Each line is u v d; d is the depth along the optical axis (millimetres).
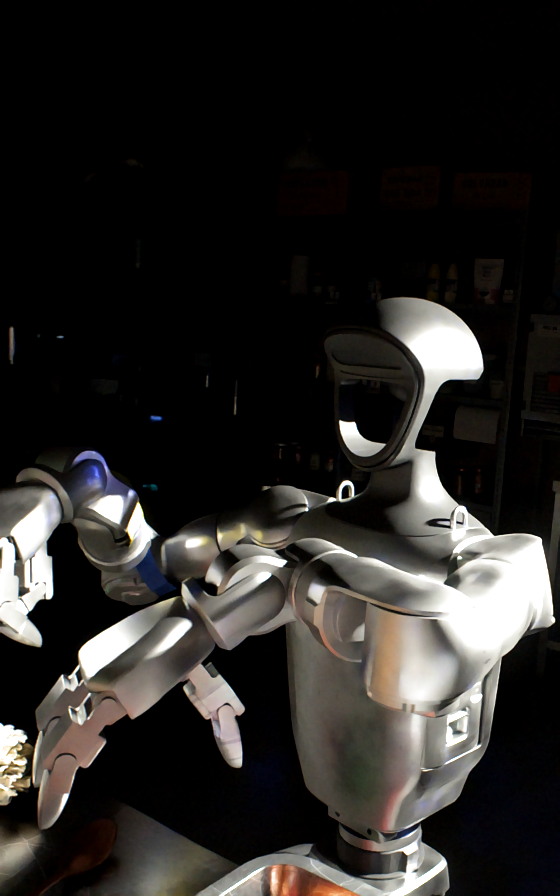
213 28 3438
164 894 547
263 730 2652
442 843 2119
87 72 4046
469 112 3831
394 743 680
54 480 606
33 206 5106
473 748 739
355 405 4431
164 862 584
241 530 780
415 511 687
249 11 3241
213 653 3275
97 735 467
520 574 559
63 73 4054
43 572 611
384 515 687
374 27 3373
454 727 720
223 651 3312
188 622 502
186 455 4279
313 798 2269
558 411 3448
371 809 712
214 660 3202
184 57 3823
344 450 683
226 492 4453
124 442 4521
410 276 3958
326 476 4022
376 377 660
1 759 616
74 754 461
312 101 4258
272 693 2956
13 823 599
